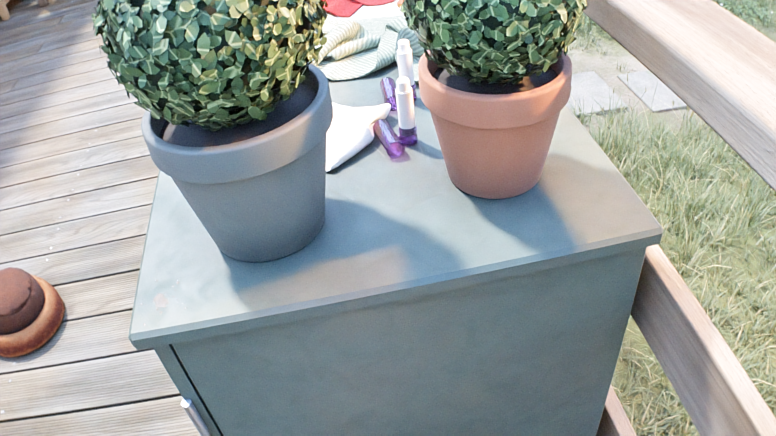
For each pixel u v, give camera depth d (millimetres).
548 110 474
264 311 469
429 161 599
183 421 1237
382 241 517
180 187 458
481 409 639
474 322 542
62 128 2285
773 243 2120
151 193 1879
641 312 614
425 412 621
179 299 484
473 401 626
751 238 2149
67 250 1707
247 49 363
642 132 2613
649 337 604
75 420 1248
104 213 1827
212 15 353
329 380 556
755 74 372
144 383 1319
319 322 503
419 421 630
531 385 629
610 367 640
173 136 461
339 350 531
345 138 616
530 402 651
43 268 1647
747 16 3624
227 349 503
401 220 536
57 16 3433
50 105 2464
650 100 2994
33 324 1397
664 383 1741
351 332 518
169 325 463
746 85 362
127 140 2149
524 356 592
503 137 486
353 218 543
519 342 575
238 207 453
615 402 763
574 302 553
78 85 2583
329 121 464
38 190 1961
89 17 3312
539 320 560
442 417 634
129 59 363
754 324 1869
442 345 554
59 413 1270
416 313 519
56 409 1272
